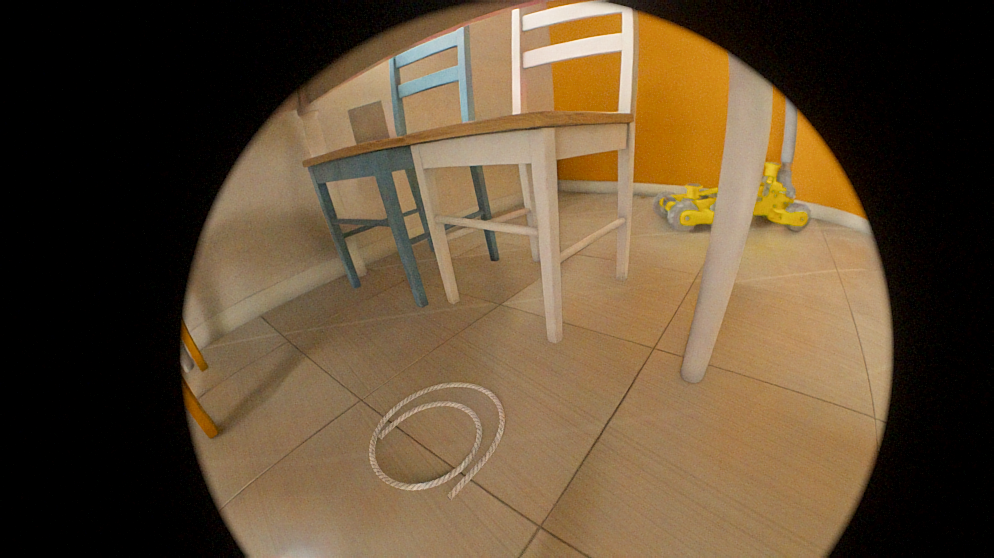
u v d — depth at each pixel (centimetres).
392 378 67.3
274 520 41.2
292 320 95.2
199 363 74.3
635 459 46.7
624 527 38.7
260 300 100.3
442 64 126.5
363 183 119.3
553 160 51.1
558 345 71.9
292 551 37.5
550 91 191.2
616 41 61.5
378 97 110.7
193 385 70.8
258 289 99.6
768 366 60.3
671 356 65.5
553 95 194.6
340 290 111.1
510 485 45.0
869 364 57.0
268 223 95.8
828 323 70.4
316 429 56.2
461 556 37.3
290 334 87.7
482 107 153.7
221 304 90.2
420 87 92.2
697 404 54.3
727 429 49.2
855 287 84.8
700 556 34.6
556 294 65.2
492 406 58.0
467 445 51.4
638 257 111.6
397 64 92.0
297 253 107.4
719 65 134.2
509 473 46.6
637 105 171.2
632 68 62.0
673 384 58.8
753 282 90.5
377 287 109.3
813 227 135.2
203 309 85.0
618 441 49.6
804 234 126.3
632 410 54.5
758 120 31.6
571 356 68.2
